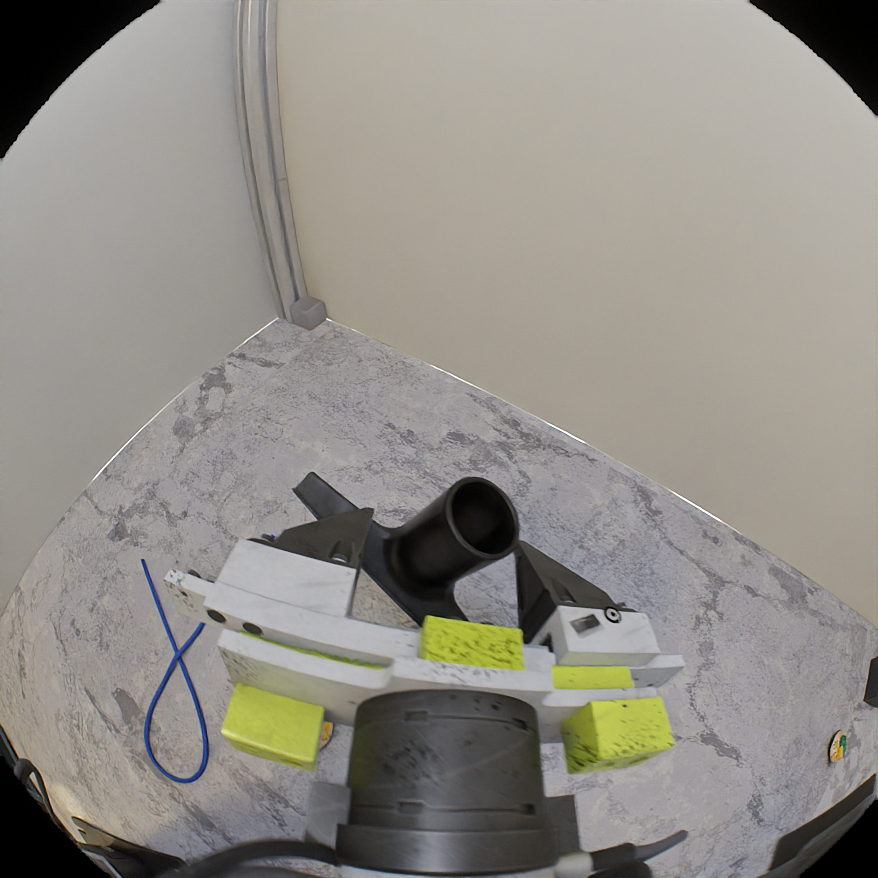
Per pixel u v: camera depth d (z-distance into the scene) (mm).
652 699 100
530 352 397
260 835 184
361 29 191
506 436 440
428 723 81
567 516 385
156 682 250
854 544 265
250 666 89
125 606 287
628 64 145
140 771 188
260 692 97
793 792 177
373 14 173
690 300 258
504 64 187
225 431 424
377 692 92
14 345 195
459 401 467
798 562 339
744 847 151
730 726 250
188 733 229
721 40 84
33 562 283
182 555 330
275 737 86
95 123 137
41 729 157
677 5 75
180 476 383
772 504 324
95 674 234
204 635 288
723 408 301
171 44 128
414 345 493
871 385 180
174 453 402
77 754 166
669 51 118
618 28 122
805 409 242
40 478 282
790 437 268
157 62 138
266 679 93
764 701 259
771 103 103
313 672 89
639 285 277
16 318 184
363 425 439
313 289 524
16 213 114
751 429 293
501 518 190
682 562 357
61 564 294
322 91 265
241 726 85
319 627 100
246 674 93
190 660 271
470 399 470
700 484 374
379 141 295
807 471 272
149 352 383
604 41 137
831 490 261
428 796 64
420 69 216
